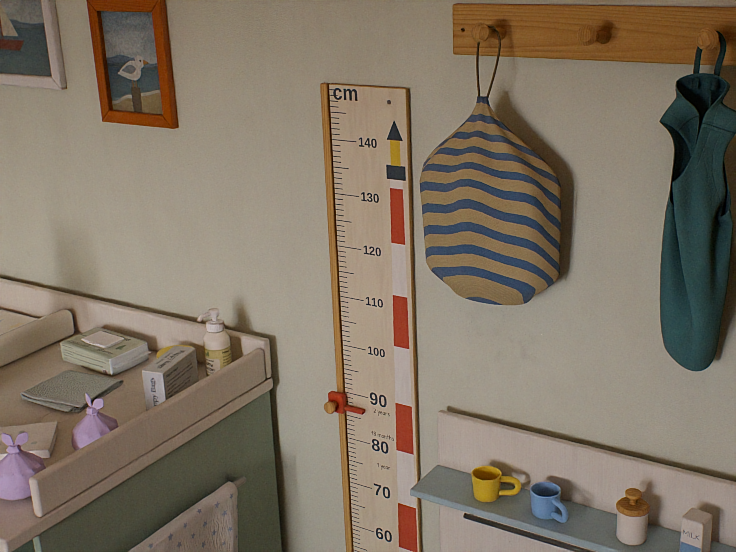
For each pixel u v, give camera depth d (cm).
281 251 204.3
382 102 179.7
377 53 178.9
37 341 228.4
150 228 222.4
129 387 210.3
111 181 224.6
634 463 171.2
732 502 163.8
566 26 157.7
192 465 196.8
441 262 173.0
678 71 152.2
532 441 180.8
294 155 195.4
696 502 167.2
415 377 194.4
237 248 210.4
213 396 197.2
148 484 187.2
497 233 164.5
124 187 223.0
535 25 160.3
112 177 224.0
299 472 220.1
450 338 188.6
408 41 175.0
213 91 201.4
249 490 213.4
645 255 163.5
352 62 182.2
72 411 201.0
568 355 176.4
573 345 175.3
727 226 147.2
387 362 196.4
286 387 214.7
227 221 209.7
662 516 171.3
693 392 166.1
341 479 214.1
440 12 170.1
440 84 174.1
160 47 202.9
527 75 165.2
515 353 182.0
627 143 159.7
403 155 180.6
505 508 178.6
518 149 161.2
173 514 194.3
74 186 231.6
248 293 212.5
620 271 166.6
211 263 215.7
